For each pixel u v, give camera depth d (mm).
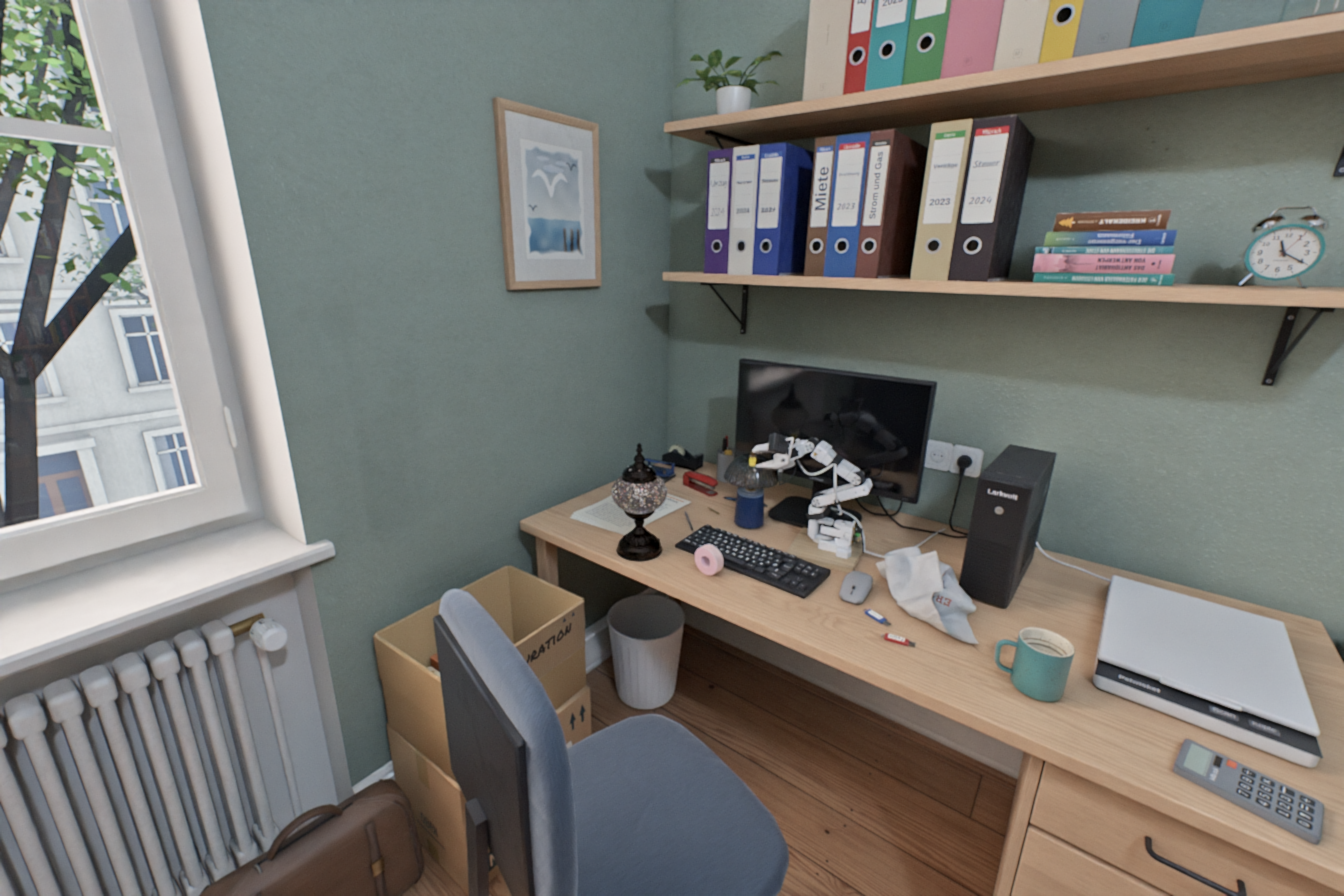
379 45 1193
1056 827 968
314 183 1147
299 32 1083
